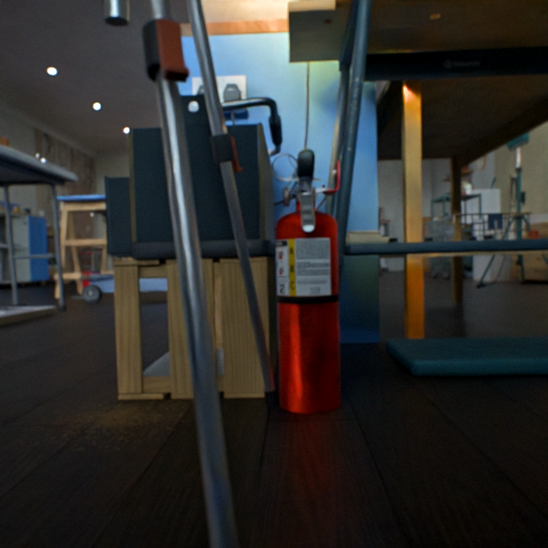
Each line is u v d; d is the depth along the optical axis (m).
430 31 1.141
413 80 1.366
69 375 1.064
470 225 5.374
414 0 0.998
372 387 0.897
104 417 0.763
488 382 0.910
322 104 1.344
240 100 0.840
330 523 0.438
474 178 6.883
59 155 7.770
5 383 1.006
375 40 1.180
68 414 0.783
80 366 1.156
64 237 3.915
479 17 1.080
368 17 0.890
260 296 0.845
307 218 0.732
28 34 4.414
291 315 0.759
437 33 1.152
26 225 5.825
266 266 0.843
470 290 3.342
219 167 0.833
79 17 4.137
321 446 0.620
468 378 0.944
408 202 1.380
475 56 1.236
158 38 0.345
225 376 0.852
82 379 1.023
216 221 0.838
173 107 0.349
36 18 4.134
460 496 0.481
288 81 1.345
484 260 4.545
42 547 0.413
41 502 0.492
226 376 0.852
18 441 0.667
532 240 0.897
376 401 0.809
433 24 1.107
